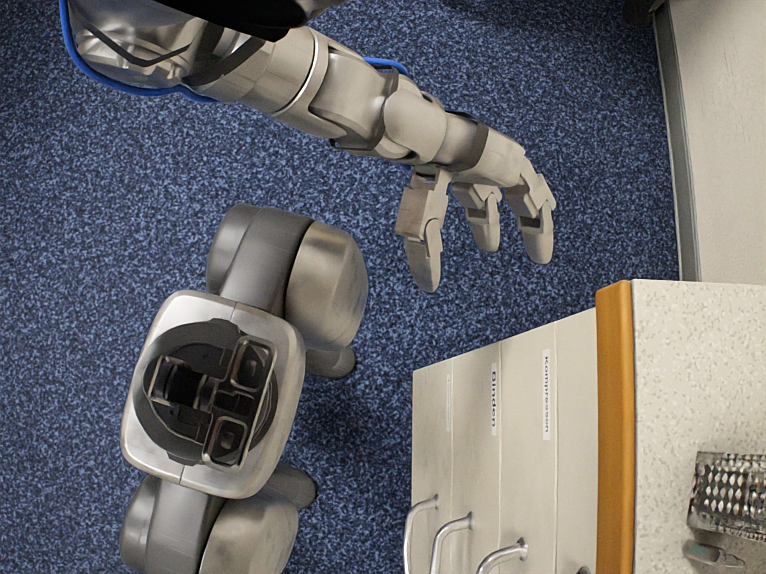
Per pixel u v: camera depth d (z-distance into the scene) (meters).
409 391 1.256
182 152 1.271
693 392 0.374
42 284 1.194
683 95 1.375
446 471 0.873
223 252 0.553
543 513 0.535
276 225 0.556
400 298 1.282
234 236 0.555
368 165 1.317
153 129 1.271
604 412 0.391
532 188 0.551
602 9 1.456
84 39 0.326
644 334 0.375
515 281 1.318
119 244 1.227
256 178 1.283
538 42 1.415
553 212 1.353
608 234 1.363
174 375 0.387
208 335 0.433
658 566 0.354
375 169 1.317
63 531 1.127
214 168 1.275
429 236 0.523
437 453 0.930
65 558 1.119
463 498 0.783
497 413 0.672
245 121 1.298
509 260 1.324
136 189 1.248
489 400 0.701
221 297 0.484
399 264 1.293
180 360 0.414
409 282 1.290
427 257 0.530
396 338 1.269
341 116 0.429
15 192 1.214
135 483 1.161
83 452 1.157
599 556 0.381
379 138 0.458
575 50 1.425
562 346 0.517
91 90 1.266
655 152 1.411
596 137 1.396
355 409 1.238
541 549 0.532
